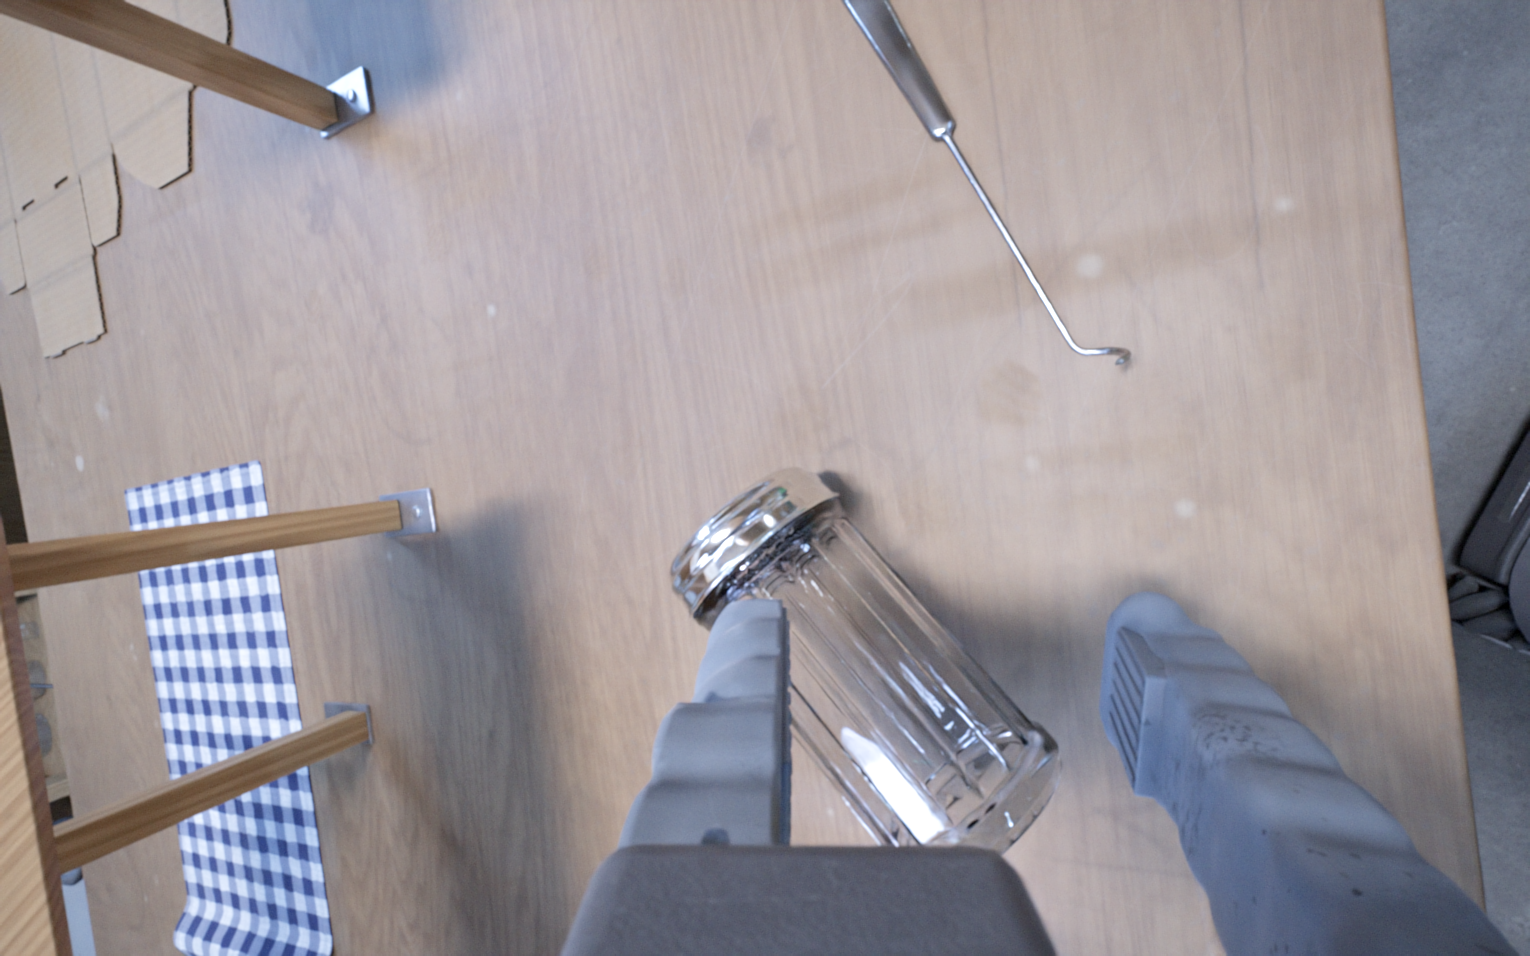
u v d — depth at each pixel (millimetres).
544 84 349
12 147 618
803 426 301
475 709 415
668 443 334
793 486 247
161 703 593
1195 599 239
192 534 330
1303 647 226
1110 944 261
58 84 570
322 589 476
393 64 398
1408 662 214
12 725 188
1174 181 231
